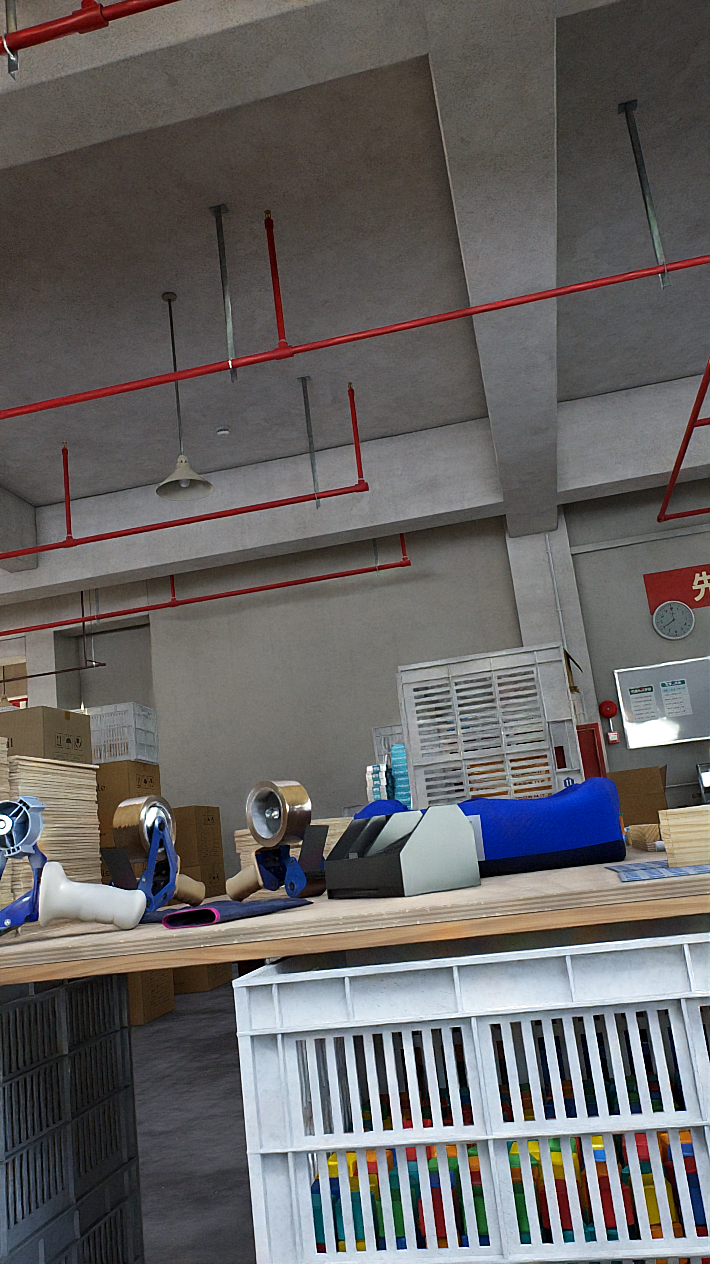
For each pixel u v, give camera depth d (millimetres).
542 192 3649
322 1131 821
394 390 6587
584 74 4010
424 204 4705
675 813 1036
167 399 6332
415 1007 825
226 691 8574
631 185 4750
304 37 2833
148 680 9297
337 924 933
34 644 9076
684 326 6193
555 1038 2210
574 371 6627
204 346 5744
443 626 8272
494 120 3251
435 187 4592
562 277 5474
